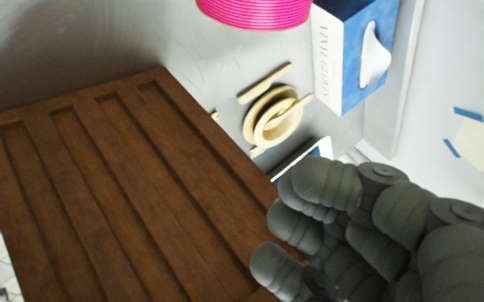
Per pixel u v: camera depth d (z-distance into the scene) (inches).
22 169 15.58
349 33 23.98
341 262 4.76
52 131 16.70
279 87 27.87
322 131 37.17
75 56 17.61
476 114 27.80
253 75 25.85
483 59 24.42
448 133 32.28
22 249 12.79
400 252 3.92
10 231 13.20
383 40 26.99
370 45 26.09
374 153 46.89
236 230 14.16
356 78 28.16
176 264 12.99
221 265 13.54
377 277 4.52
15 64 16.27
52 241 13.52
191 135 17.95
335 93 28.97
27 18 15.41
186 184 15.43
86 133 17.28
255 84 26.58
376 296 4.41
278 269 5.17
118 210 14.69
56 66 17.38
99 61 18.48
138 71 20.17
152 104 19.21
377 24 25.22
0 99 16.83
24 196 14.48
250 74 25.60
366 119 40.53
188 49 21.20
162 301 12.45
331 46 25.48
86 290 12.45
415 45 28.18
